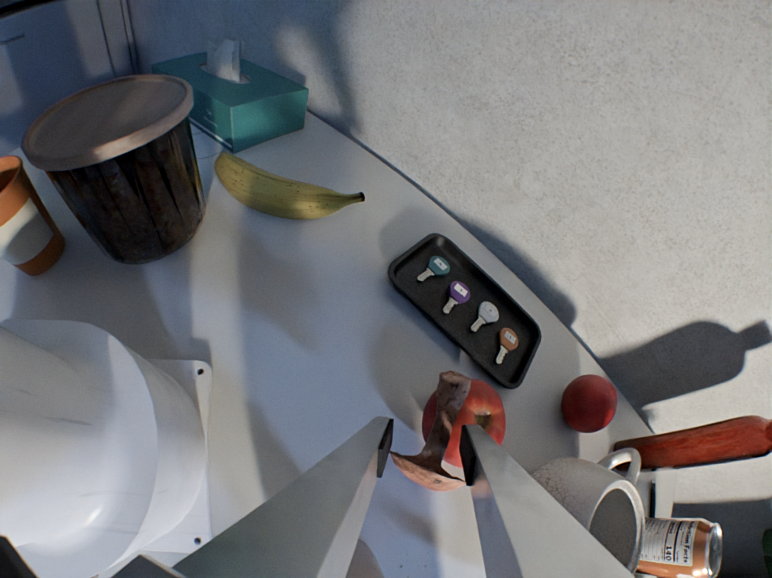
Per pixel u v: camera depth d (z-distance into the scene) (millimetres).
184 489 112
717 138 121
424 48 219
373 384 212
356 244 263
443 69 228
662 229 201
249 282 209
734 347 198
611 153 193
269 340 197
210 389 166
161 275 183
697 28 78
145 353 158
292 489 63
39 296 131
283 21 260
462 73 221
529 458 233
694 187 158
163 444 93
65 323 86
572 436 262
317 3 222
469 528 189
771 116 78
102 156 88
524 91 202
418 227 304
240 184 212
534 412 256
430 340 247
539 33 155
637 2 92
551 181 249
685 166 154
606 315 301
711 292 194
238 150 260
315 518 53
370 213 287
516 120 227
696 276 199
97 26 315
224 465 153
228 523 138
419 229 303
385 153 349
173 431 106
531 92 199
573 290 313
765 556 212
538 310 321
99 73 433
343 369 209
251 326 196
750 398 202
